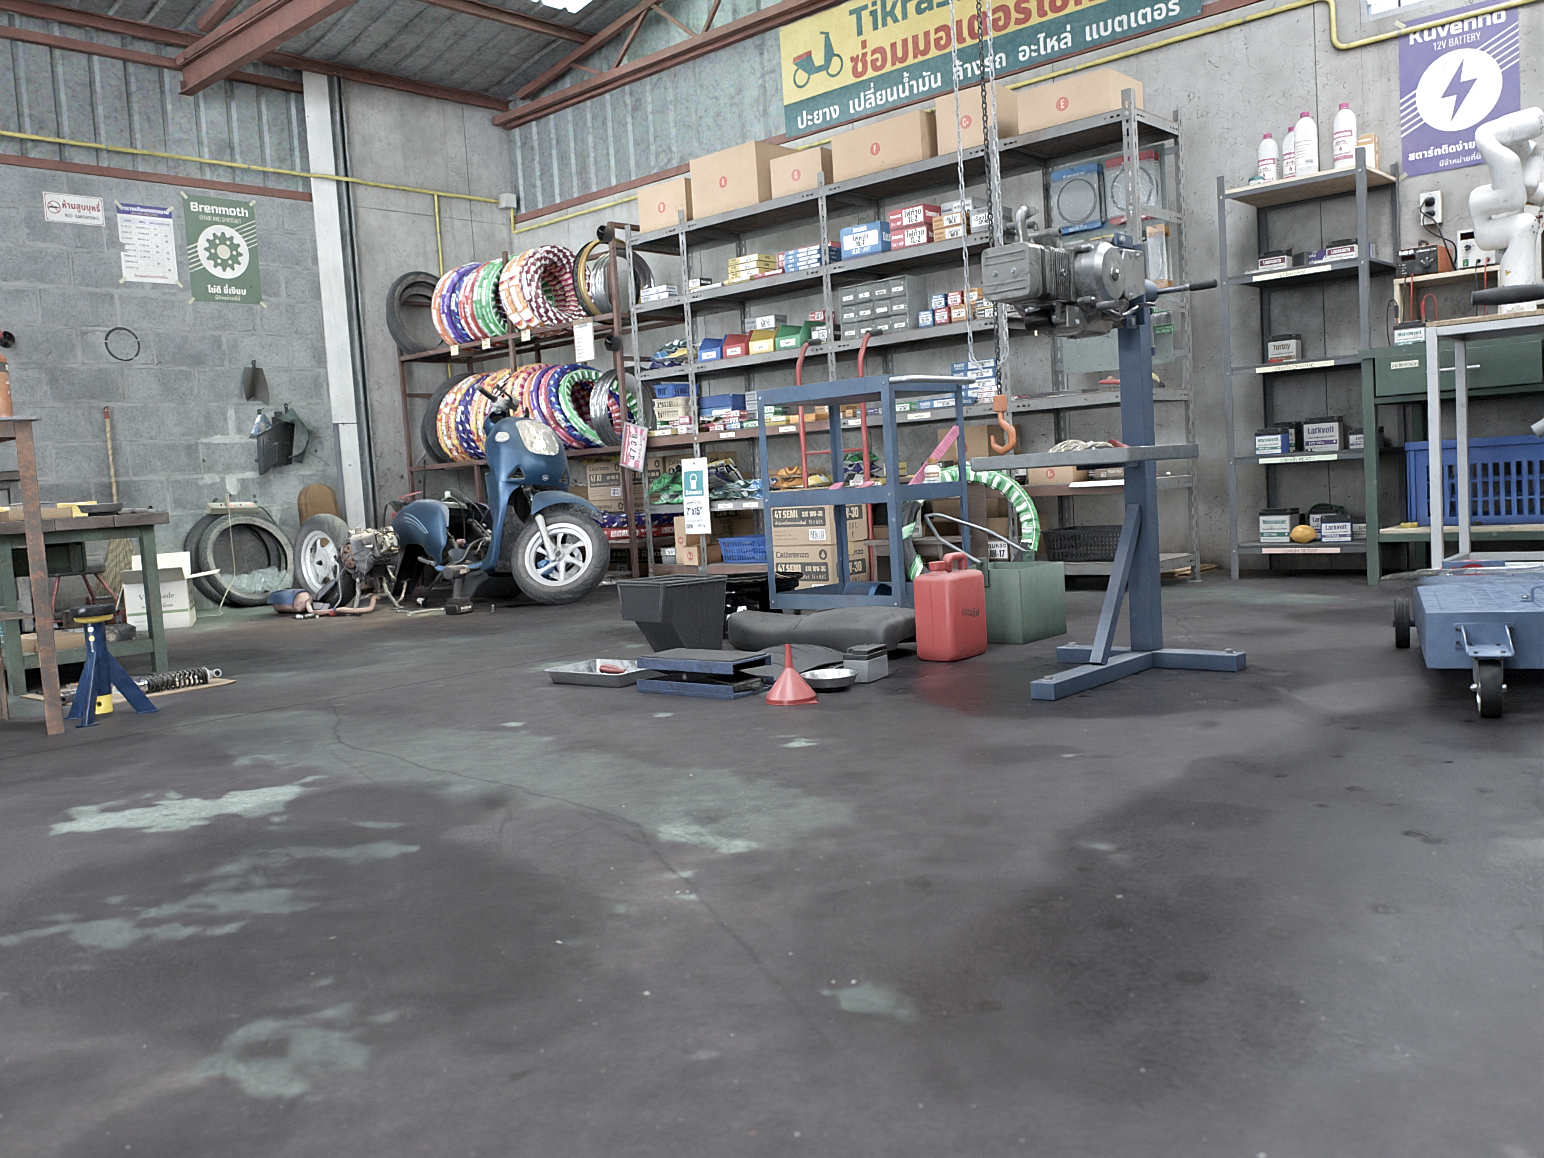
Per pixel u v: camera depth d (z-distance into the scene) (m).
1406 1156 0.929
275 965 1.476
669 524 7.084
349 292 7.952
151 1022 1.329
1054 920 1.462
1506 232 3.900
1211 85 5.517
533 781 2.348
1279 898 1.484
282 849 1.983
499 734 2.837
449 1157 1.018
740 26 7.158
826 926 1.491
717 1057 1.167
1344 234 5.217
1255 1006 1.199
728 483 6.724
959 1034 1.182
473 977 1.401
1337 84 5.174
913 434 6.757
